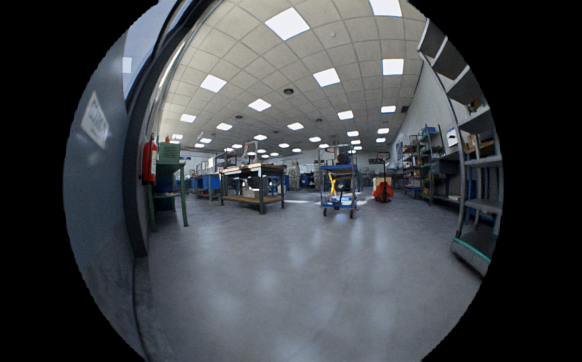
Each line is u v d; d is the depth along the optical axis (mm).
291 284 573
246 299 453
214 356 126
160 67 495
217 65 1897
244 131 6202
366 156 10629
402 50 875
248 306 411
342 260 749
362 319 273
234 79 2512
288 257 859
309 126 5866
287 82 2832
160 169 1456
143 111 521
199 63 1657
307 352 184
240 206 3000
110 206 248
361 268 618
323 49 1632
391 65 1457
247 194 2955
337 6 528
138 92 404
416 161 2745
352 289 467
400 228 1043
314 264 749
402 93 2244
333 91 3091
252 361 143
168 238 953
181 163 1340
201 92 2701
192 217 1840
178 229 1241
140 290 245
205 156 8684
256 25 1062
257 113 4507
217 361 108
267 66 2206
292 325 315
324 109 4214
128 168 494
